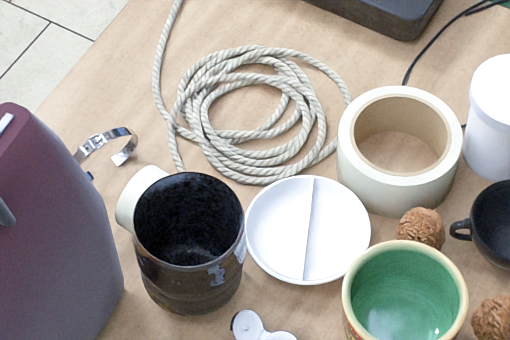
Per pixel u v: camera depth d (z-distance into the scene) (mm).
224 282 821
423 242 875
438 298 855
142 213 831
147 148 969
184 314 852
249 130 979
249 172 948
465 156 955
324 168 955
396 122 966
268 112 990
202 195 851
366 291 860
